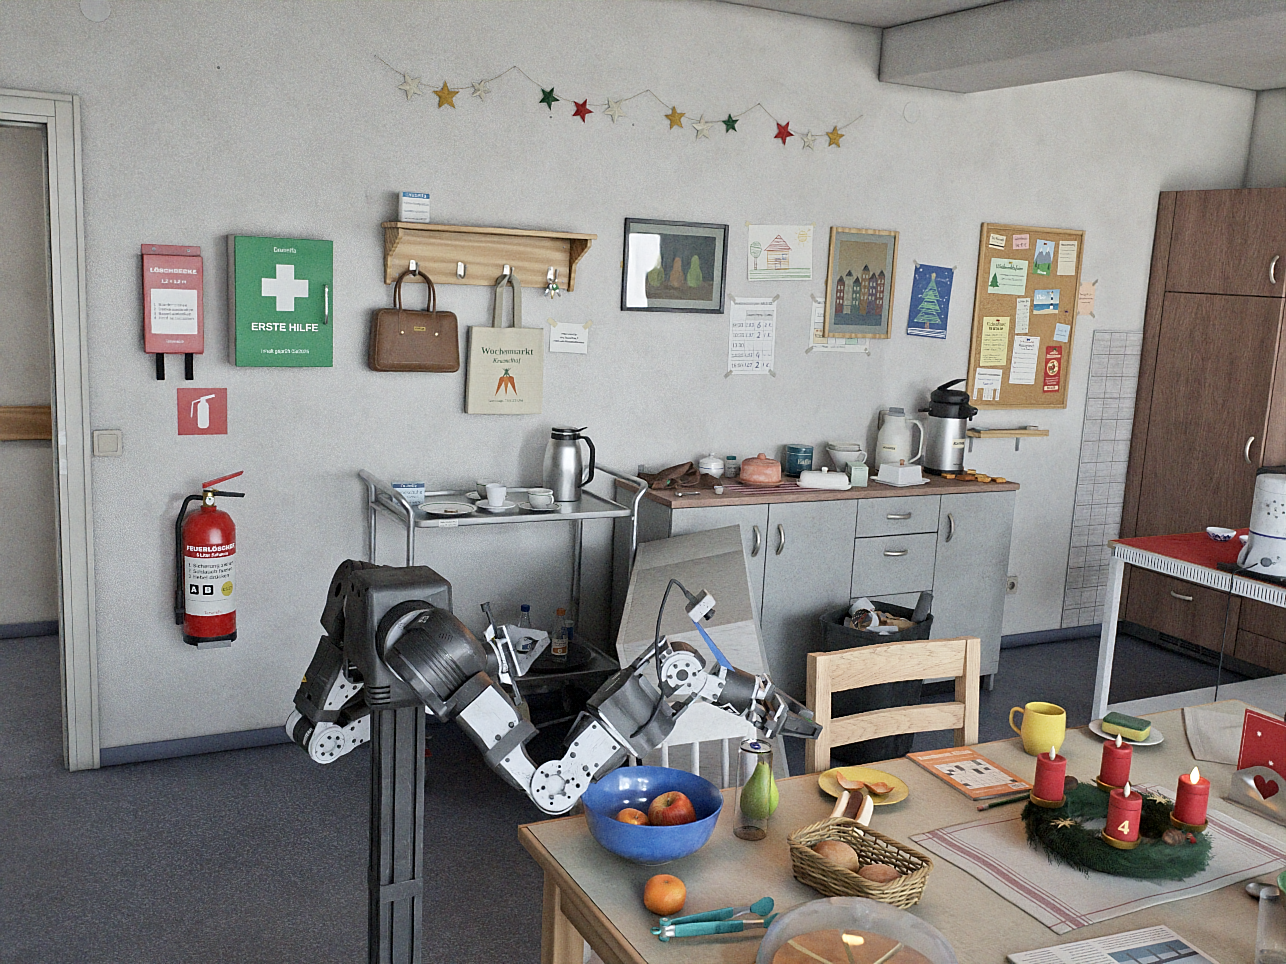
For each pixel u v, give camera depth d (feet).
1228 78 18.203
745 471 15.021
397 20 13.023
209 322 12.694
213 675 13.357
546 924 6.737
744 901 6.054
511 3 13.551
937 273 16.937
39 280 16.336
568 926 6.671
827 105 15.650
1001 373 17.755
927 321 16.996
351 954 9.738
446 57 13.329
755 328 15.743
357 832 11.784
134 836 11.484
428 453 14.032
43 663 15.995
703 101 14.838
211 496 12.606
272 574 13.457
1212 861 6.718
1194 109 18.645
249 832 11.675
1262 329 17.157
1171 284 18.463
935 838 6.823
